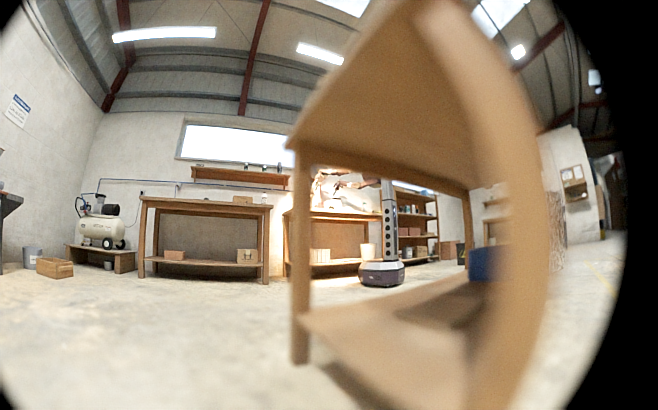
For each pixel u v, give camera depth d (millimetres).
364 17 2367
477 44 100
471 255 758
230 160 2697
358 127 587
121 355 422
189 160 2541
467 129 470
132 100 2492
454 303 468
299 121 592
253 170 2811
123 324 651
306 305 619
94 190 2001
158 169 2381
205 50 2857
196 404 322
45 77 680
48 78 732
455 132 507
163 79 2711
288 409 351
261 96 3252
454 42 128
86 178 1961
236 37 2801
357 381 457
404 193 3264
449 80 306
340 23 2525
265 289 1855
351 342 387
